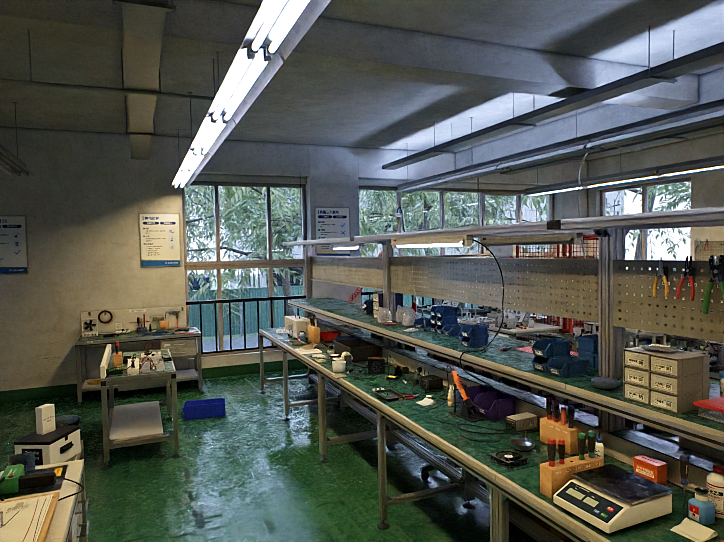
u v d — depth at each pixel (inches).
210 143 165.33
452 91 209.95
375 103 224.93
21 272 256.50
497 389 125.49
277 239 574.24
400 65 149.87
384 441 133.39
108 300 271.60
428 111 239.92
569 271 107.06
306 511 143.60
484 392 123.21
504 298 126.42
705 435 71.36
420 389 144.67
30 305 258.59
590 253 390.30
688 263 82.73
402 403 131.94
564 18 144.53
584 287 103.61
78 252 265.65
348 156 318.37
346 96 213.78
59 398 262.49
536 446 101.83
